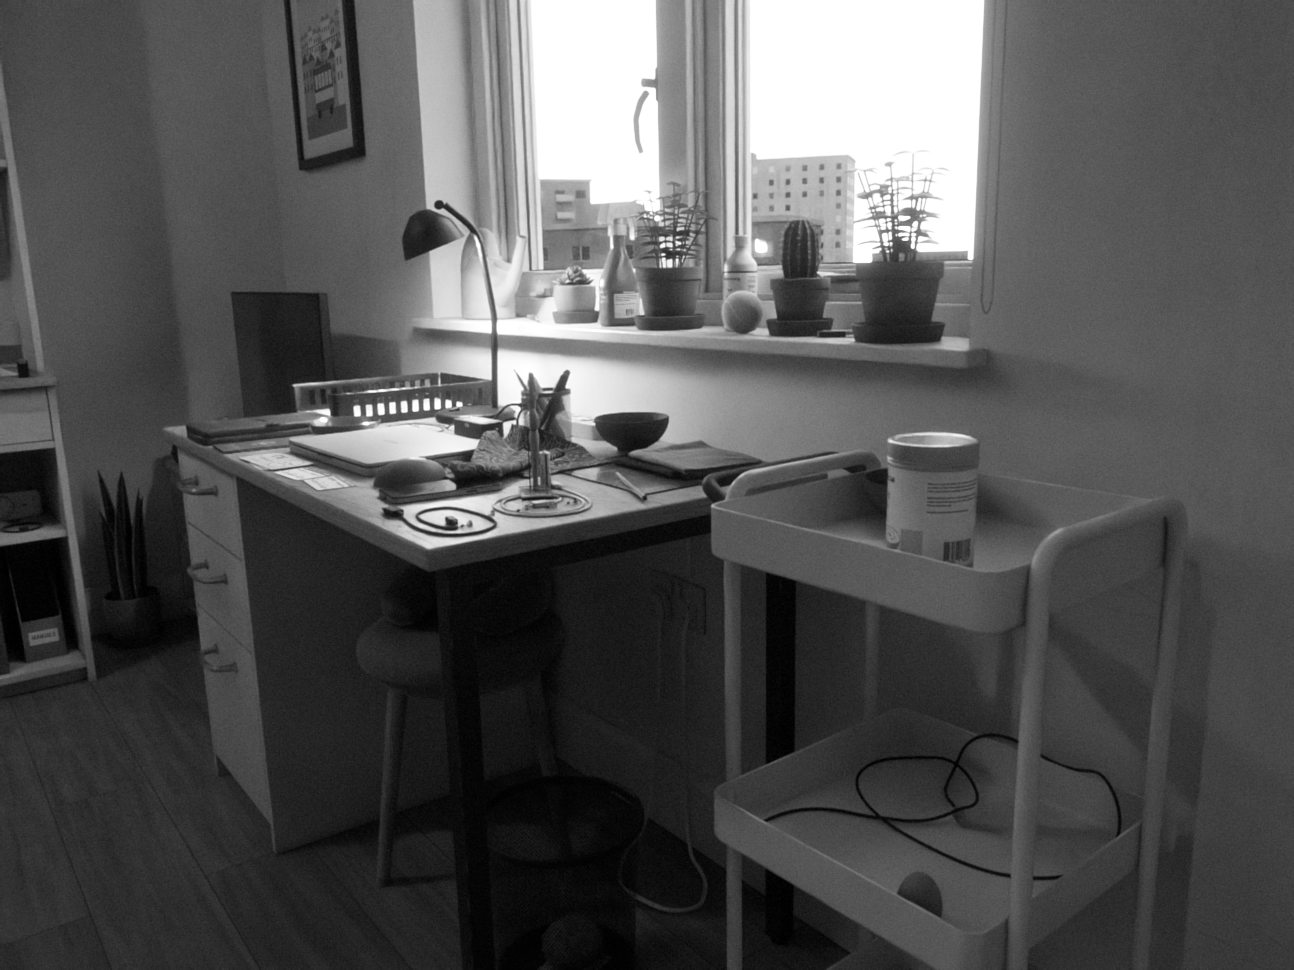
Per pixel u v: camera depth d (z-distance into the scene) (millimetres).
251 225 3164
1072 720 1230
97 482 3017
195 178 3049
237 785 2136
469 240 2329
